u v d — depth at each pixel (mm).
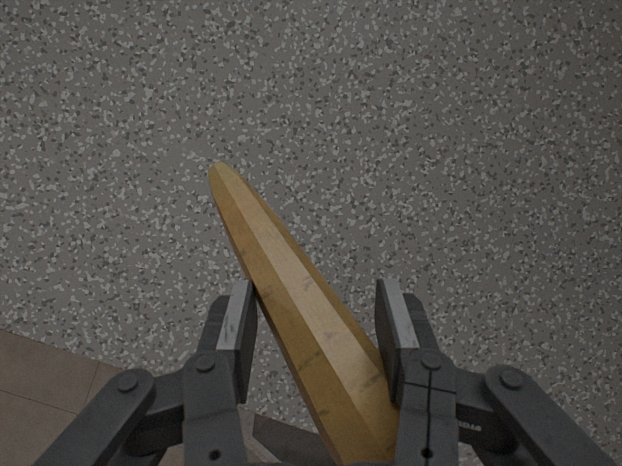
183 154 261
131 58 255
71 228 262
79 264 264
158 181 262
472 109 267
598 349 283
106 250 264
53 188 259
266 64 259
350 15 259
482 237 274
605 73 269
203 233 265
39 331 266
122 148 259
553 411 101
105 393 107
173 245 265
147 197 262
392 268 273
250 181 264
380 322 148
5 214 259
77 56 254
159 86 257
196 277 267
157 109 258
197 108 259
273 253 149
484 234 274
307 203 267
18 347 1172
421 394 105
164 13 254
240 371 126
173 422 111
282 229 157
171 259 266
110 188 261
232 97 260
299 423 278
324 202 267
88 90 256
